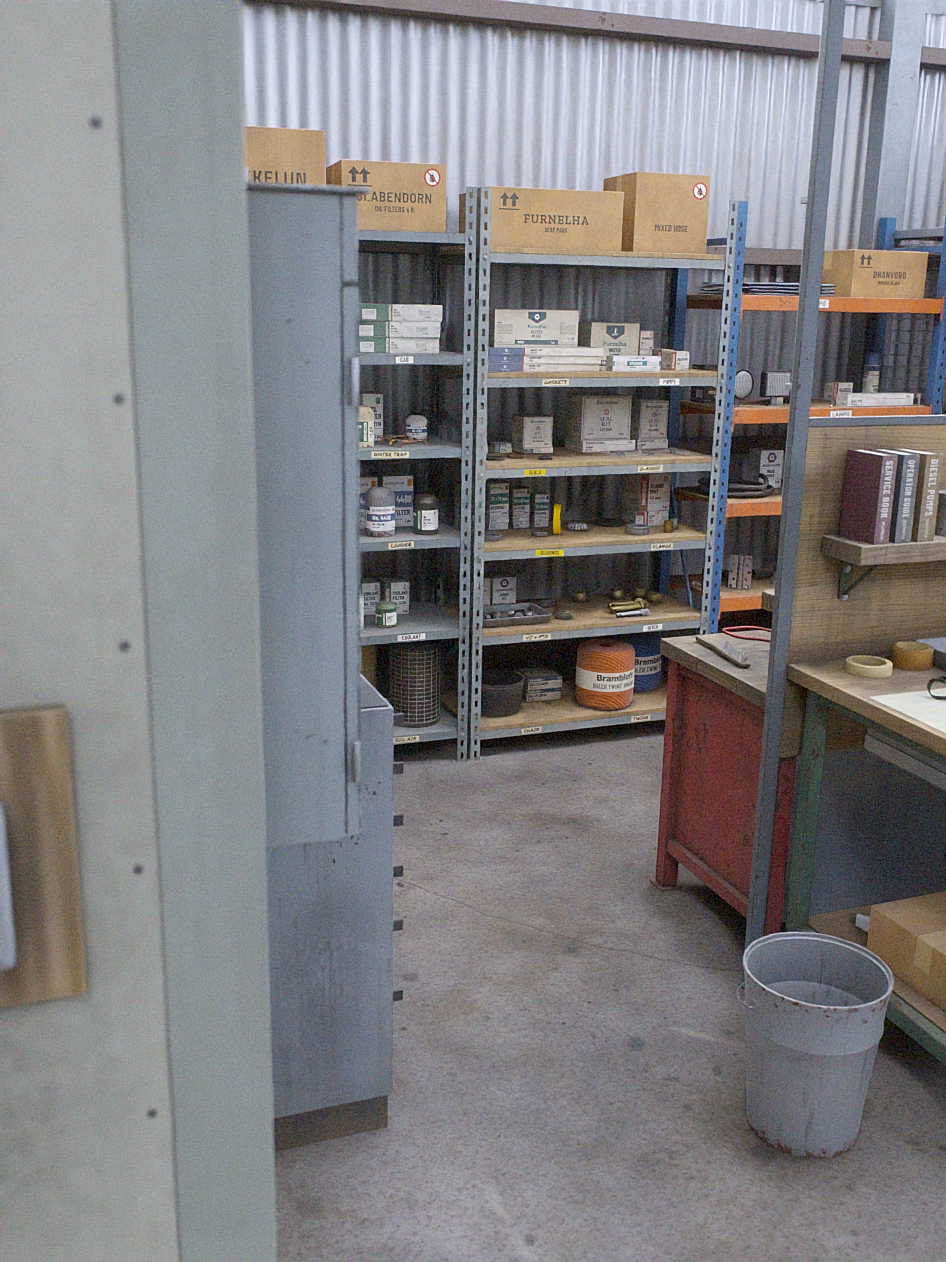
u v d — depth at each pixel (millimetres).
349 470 1376
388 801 2392
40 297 864
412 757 4678
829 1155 2515
